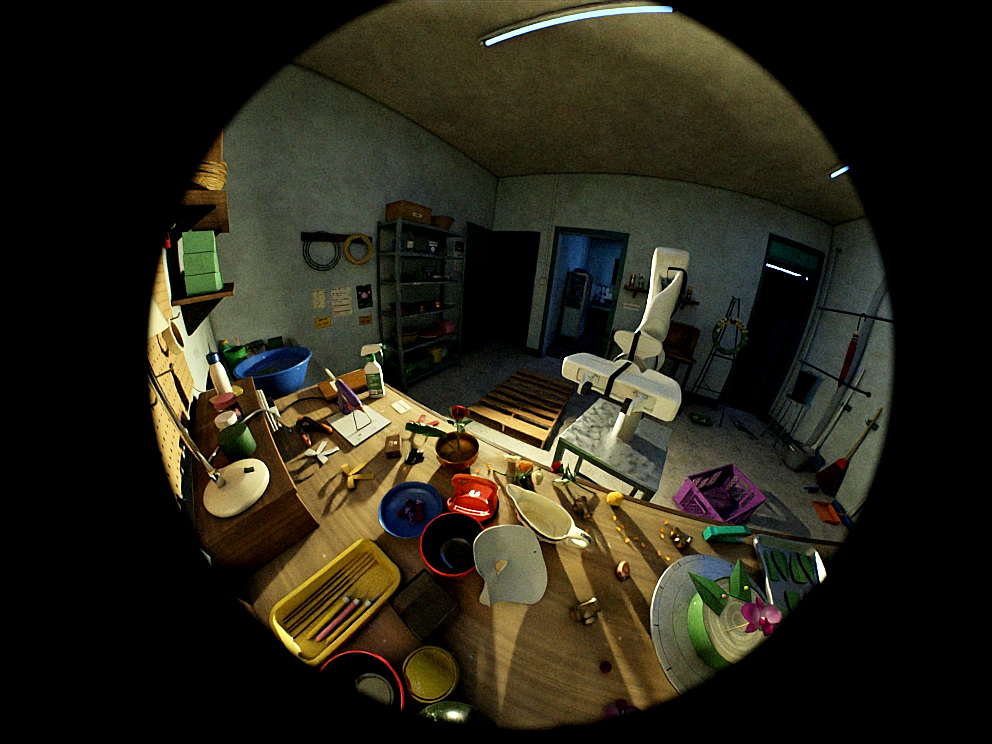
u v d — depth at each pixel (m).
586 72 0.953
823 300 1.482
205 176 0.253
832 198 0.938
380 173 1.606
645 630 0.210
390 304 2.130
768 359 2.424
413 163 1.860
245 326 1.011
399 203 1.675
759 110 0.687
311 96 0.776
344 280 1.689
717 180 1.789
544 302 3.493
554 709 0.113
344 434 0.557
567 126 1.663
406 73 0.963
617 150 1.907
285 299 1.254
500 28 0.652
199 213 0.306
